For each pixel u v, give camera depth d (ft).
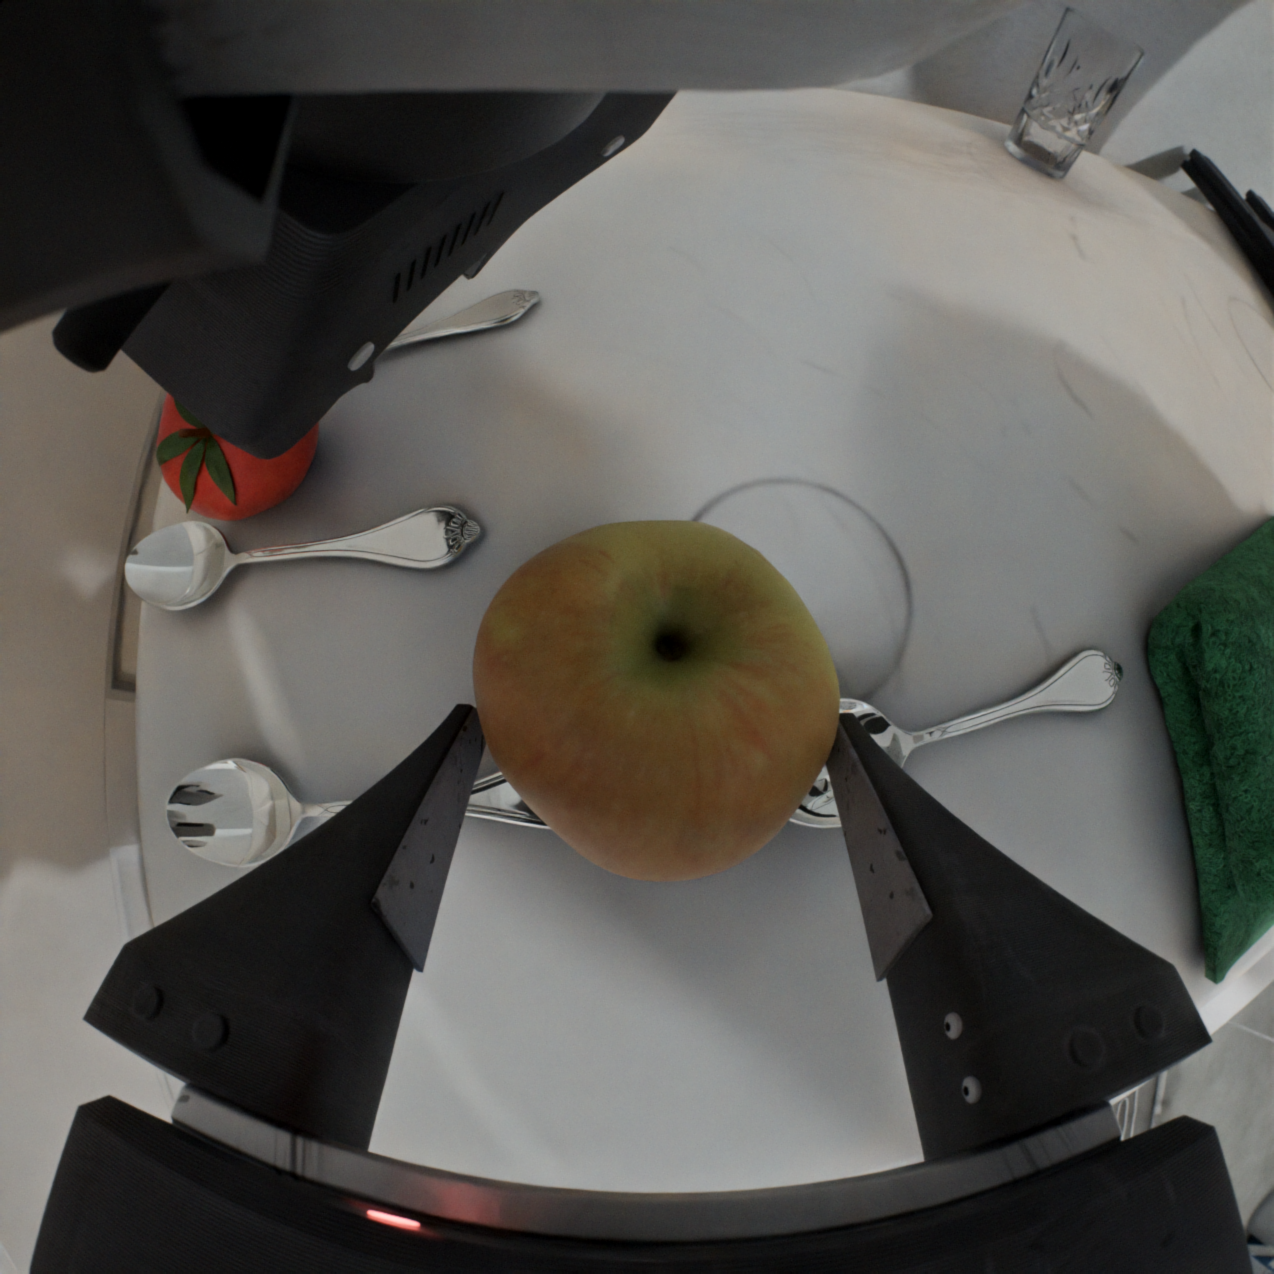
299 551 0.481
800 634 0.280
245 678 0.474
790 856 0.444
